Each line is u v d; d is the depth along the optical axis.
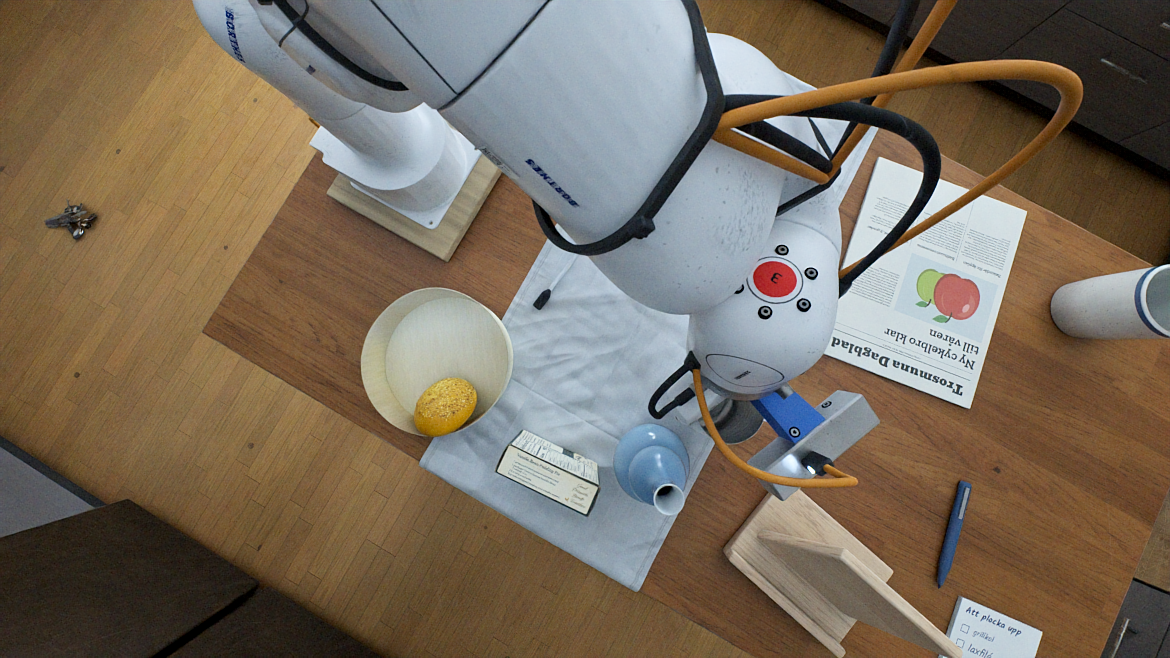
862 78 1.672
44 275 1.598
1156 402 0.514
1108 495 0.504
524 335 0.522
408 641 1.473
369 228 0.537
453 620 1.476
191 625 1.183
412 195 0.468
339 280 0.530
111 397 1.552
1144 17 1.194
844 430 0.273
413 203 0.488
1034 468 0.507
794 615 0.465
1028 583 0.494
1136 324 0.442
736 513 0.502
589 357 0.520
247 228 1.614
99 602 1.114
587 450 0.509
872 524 0.501
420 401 0.463
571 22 0.094
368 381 0.476
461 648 1.467
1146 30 1.217
